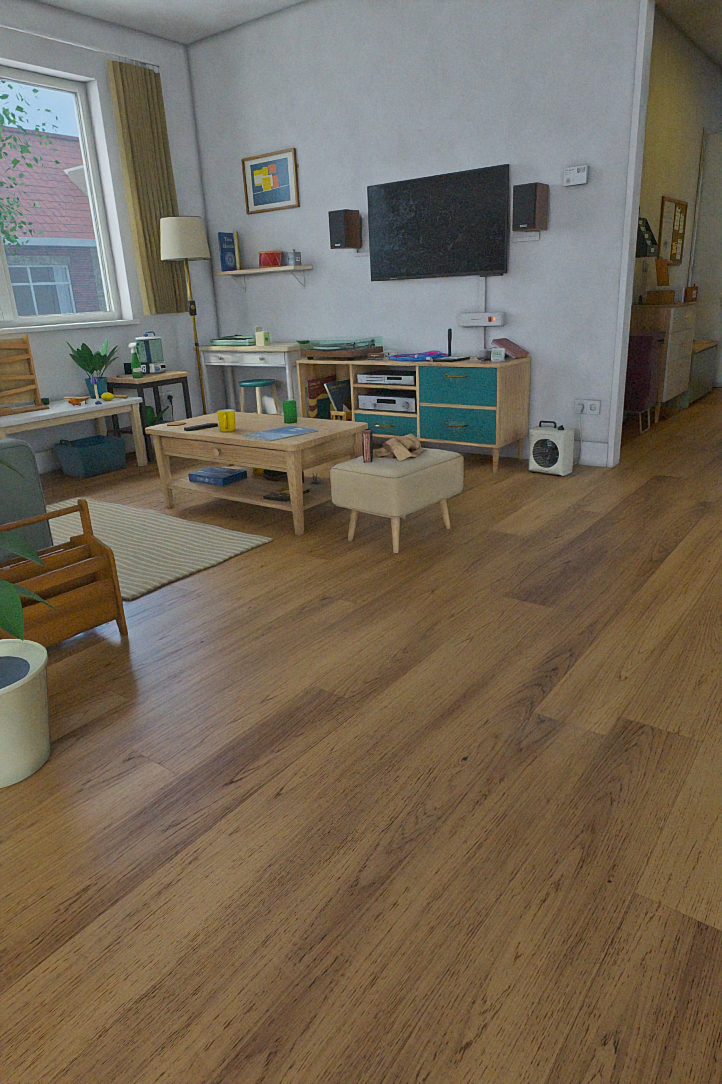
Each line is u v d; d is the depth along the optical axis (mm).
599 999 1062
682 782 1508
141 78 4622
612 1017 1035
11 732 1557
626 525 3095
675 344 5107
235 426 3361
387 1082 965
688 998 1057
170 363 5328
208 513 3582
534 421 4269
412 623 2288
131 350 4616
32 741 1612
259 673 2032
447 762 1609
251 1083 972
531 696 1850
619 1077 957
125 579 2758
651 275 5612
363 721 1779
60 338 4602
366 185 4468
